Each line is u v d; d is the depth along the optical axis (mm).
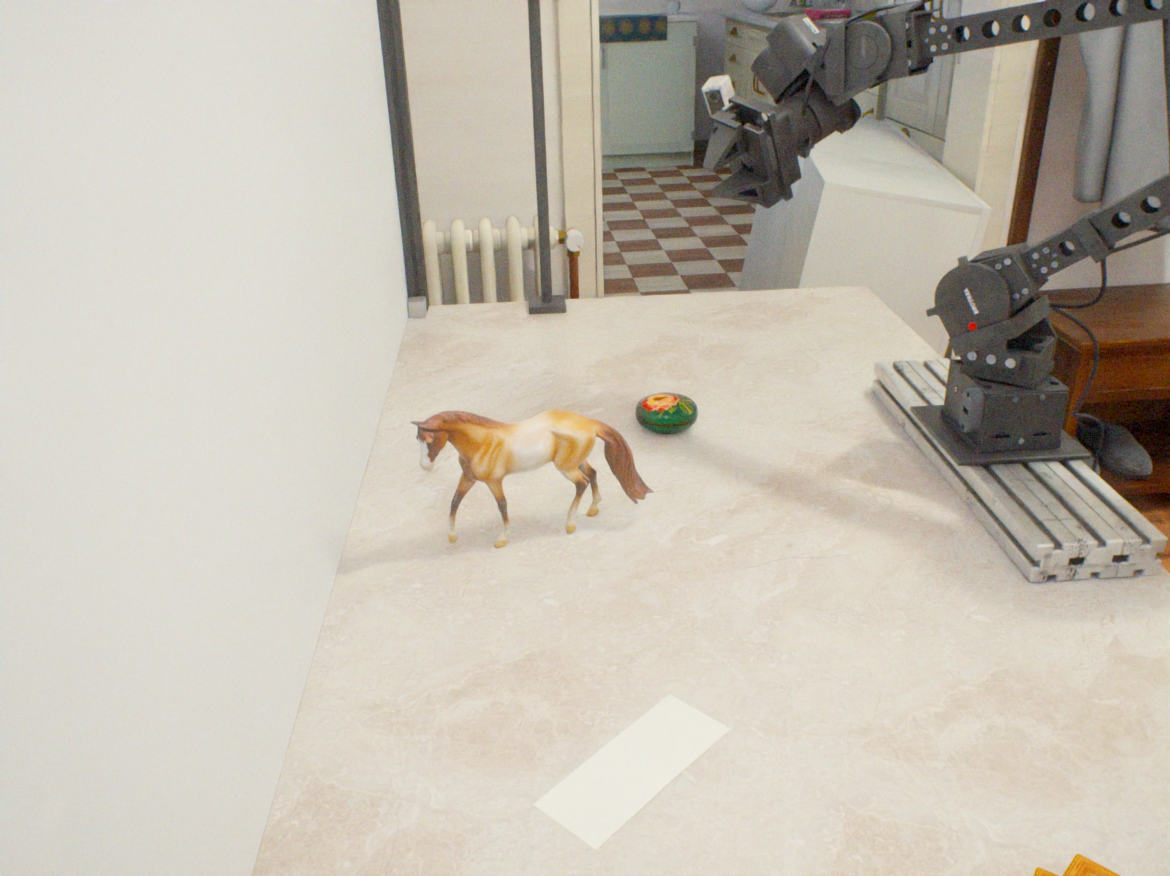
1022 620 861
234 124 693
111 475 463
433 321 1602
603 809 684
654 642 848
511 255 2163
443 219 2273
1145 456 2378
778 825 669
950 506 1036
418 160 2212
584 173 2241
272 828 679
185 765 537
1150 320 2265
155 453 518
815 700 778
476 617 887
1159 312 2310
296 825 680
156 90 547
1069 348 2232
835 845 653
